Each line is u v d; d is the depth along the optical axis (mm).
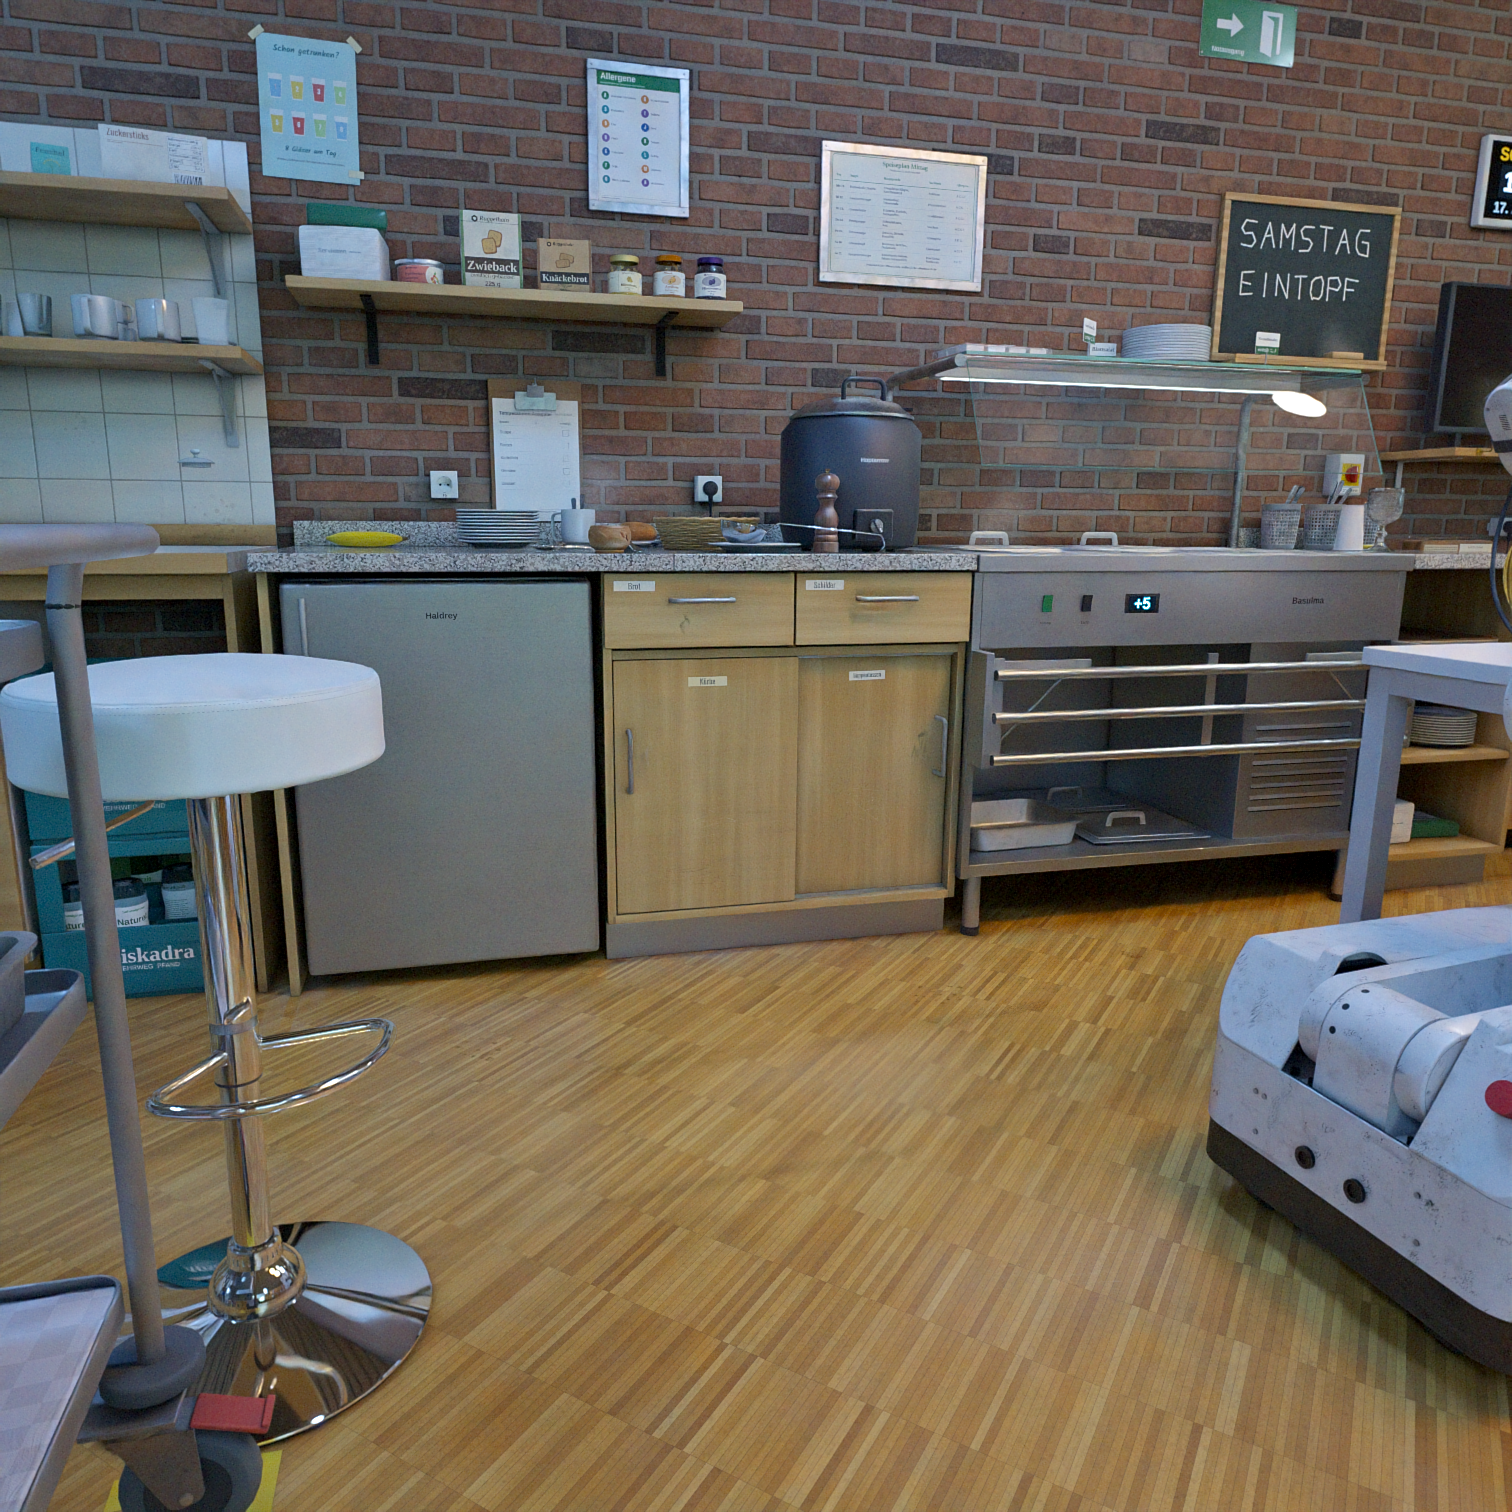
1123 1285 1452
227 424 2619
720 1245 1526
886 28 2856
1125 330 2979
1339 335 3343
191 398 2623
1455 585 3149
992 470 3166
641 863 2449
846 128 2879
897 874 2641
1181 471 3319
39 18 2411
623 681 2358
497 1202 1619
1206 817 2965
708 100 2783
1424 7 3217
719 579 2342
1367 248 3308
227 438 2653
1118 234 3123
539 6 2650
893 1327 1373
